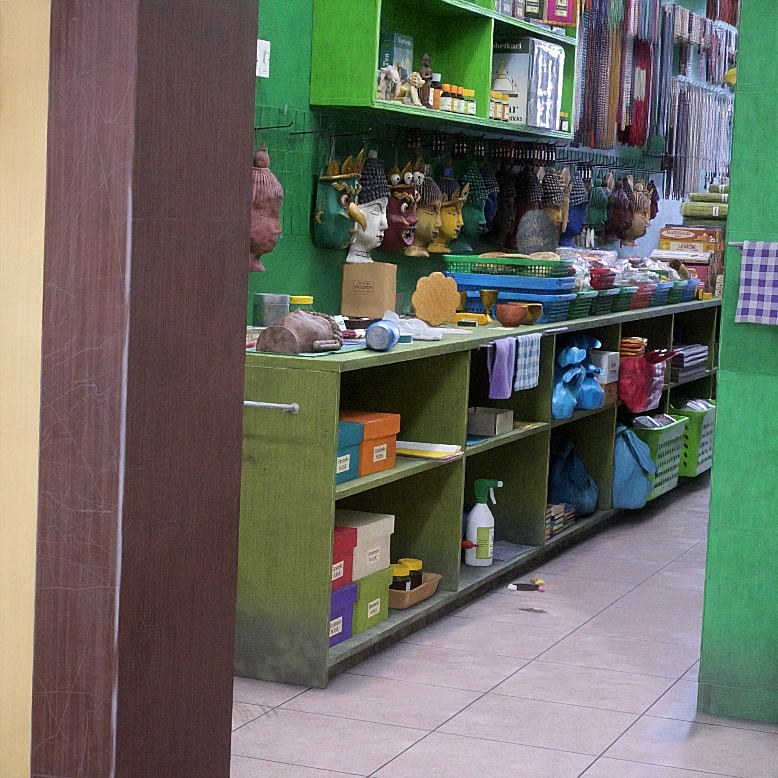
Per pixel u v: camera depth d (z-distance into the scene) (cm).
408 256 573.5
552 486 609.3
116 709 77.8
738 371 394.5
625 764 362.6
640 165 829.3
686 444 731.9
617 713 398.9
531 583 531.5
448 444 483.3
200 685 84.8
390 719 386.5
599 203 735.7
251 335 445.9
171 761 82.7
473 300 565.0
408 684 415.0
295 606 408.5
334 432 402.2
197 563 83.6
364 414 443.3
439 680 419.7
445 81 579.7
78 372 77.1
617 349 620.9
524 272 559.9
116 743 77.9
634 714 398.7
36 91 77.5
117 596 77.2
